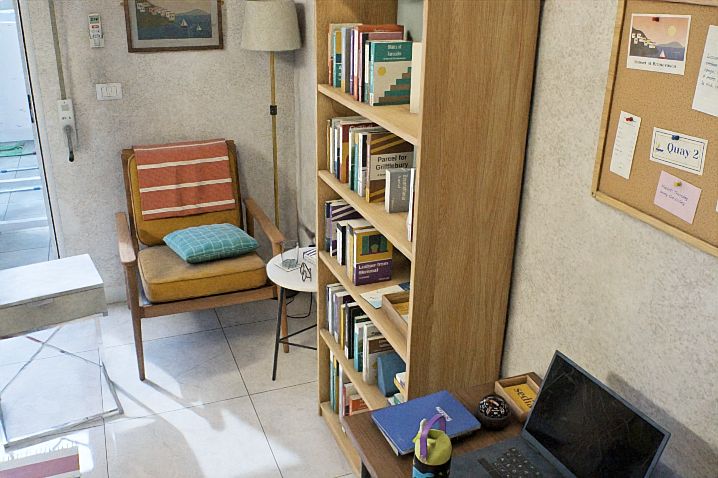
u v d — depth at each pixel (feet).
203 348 10.585
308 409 9.210
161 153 10.729
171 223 10.928
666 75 4.060
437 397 5.293
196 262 10.084
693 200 3.989
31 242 14.305
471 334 6.069
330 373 8.713
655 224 4.280
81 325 11.157
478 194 5.527
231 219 11.285
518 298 5.989
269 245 12.669
